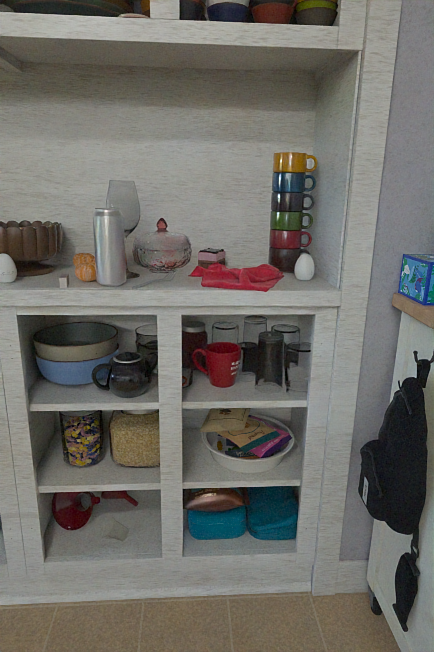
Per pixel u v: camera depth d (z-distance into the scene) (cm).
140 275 117.3
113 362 113.7
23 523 118.1
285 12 90.9
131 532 132.9
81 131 120.5
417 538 98.7
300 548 126.1
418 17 91.3
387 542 115.5
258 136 123.7
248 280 102.6
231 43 90.1
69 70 116.1
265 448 125.4
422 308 93.0
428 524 95.9
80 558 123.5
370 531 126.5
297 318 138.8
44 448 132.4
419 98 95.6
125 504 144.5
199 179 125.8
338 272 105.1
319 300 104.4
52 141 120.7
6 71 115.2
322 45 91.3
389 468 95.4
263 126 123.0
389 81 92.6
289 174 115.2
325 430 116.1
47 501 135.2
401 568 103.2
